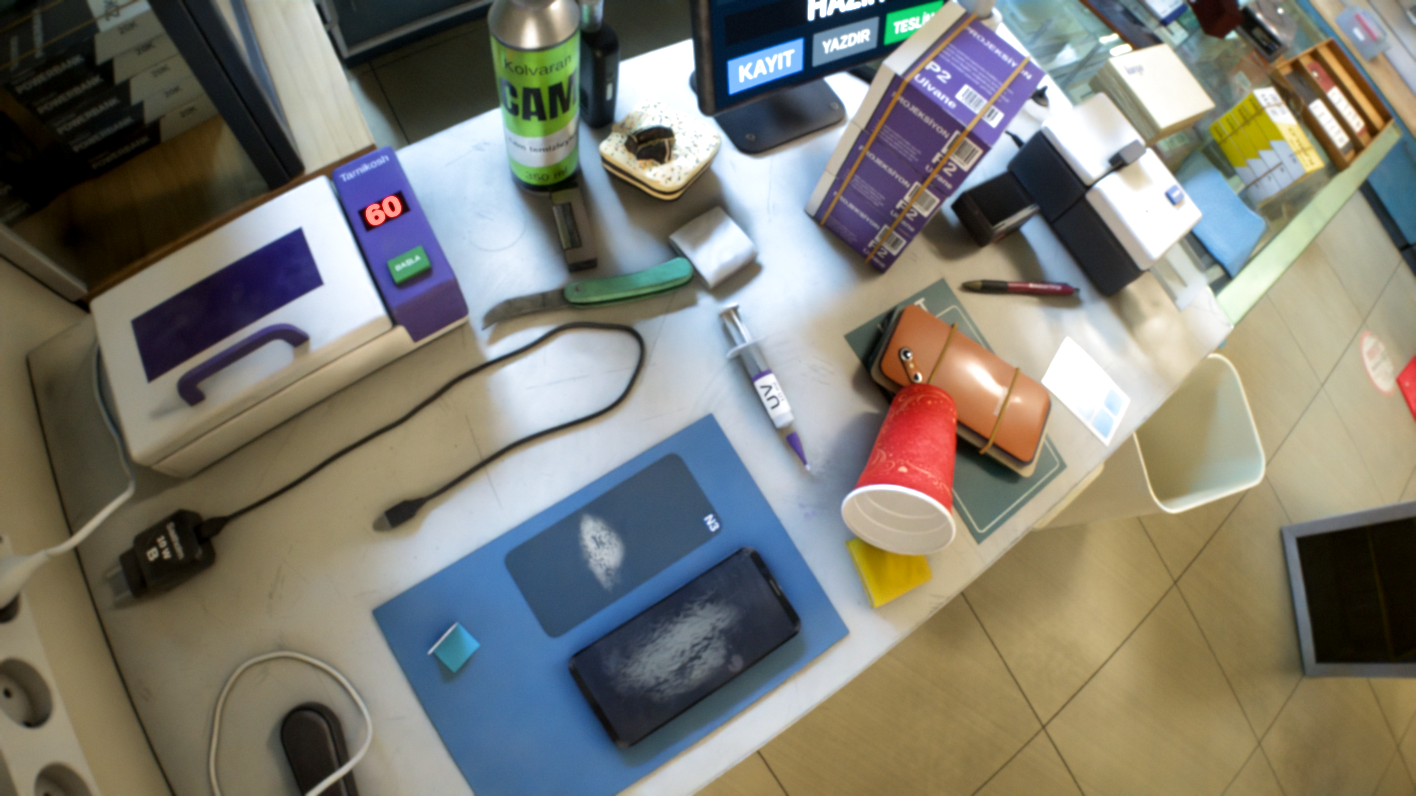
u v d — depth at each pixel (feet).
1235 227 2.248
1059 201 1.923
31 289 1.419
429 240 1.361
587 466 1.519
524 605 1.392
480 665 1.335
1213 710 4.990
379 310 1.298
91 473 1.259
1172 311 2.043
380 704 1.274
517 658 1.356
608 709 1.333
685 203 1.773
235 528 1.310
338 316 1.274
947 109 1.279
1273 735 5.041
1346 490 6.124
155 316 1.186
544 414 1.534
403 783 1.234
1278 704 5.146
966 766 4.477
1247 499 5.733
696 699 1.371
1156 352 1.970
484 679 1.328
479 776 1.265
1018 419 1.706
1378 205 7.949
